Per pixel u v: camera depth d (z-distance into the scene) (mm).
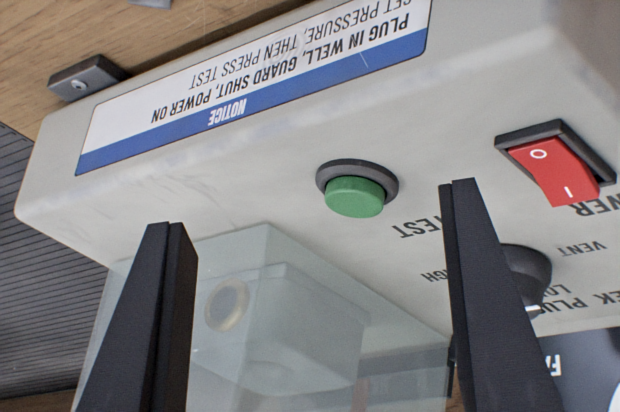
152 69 506
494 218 455
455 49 371
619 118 378
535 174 406
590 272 485
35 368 998
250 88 442
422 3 393
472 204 149
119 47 514
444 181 435
